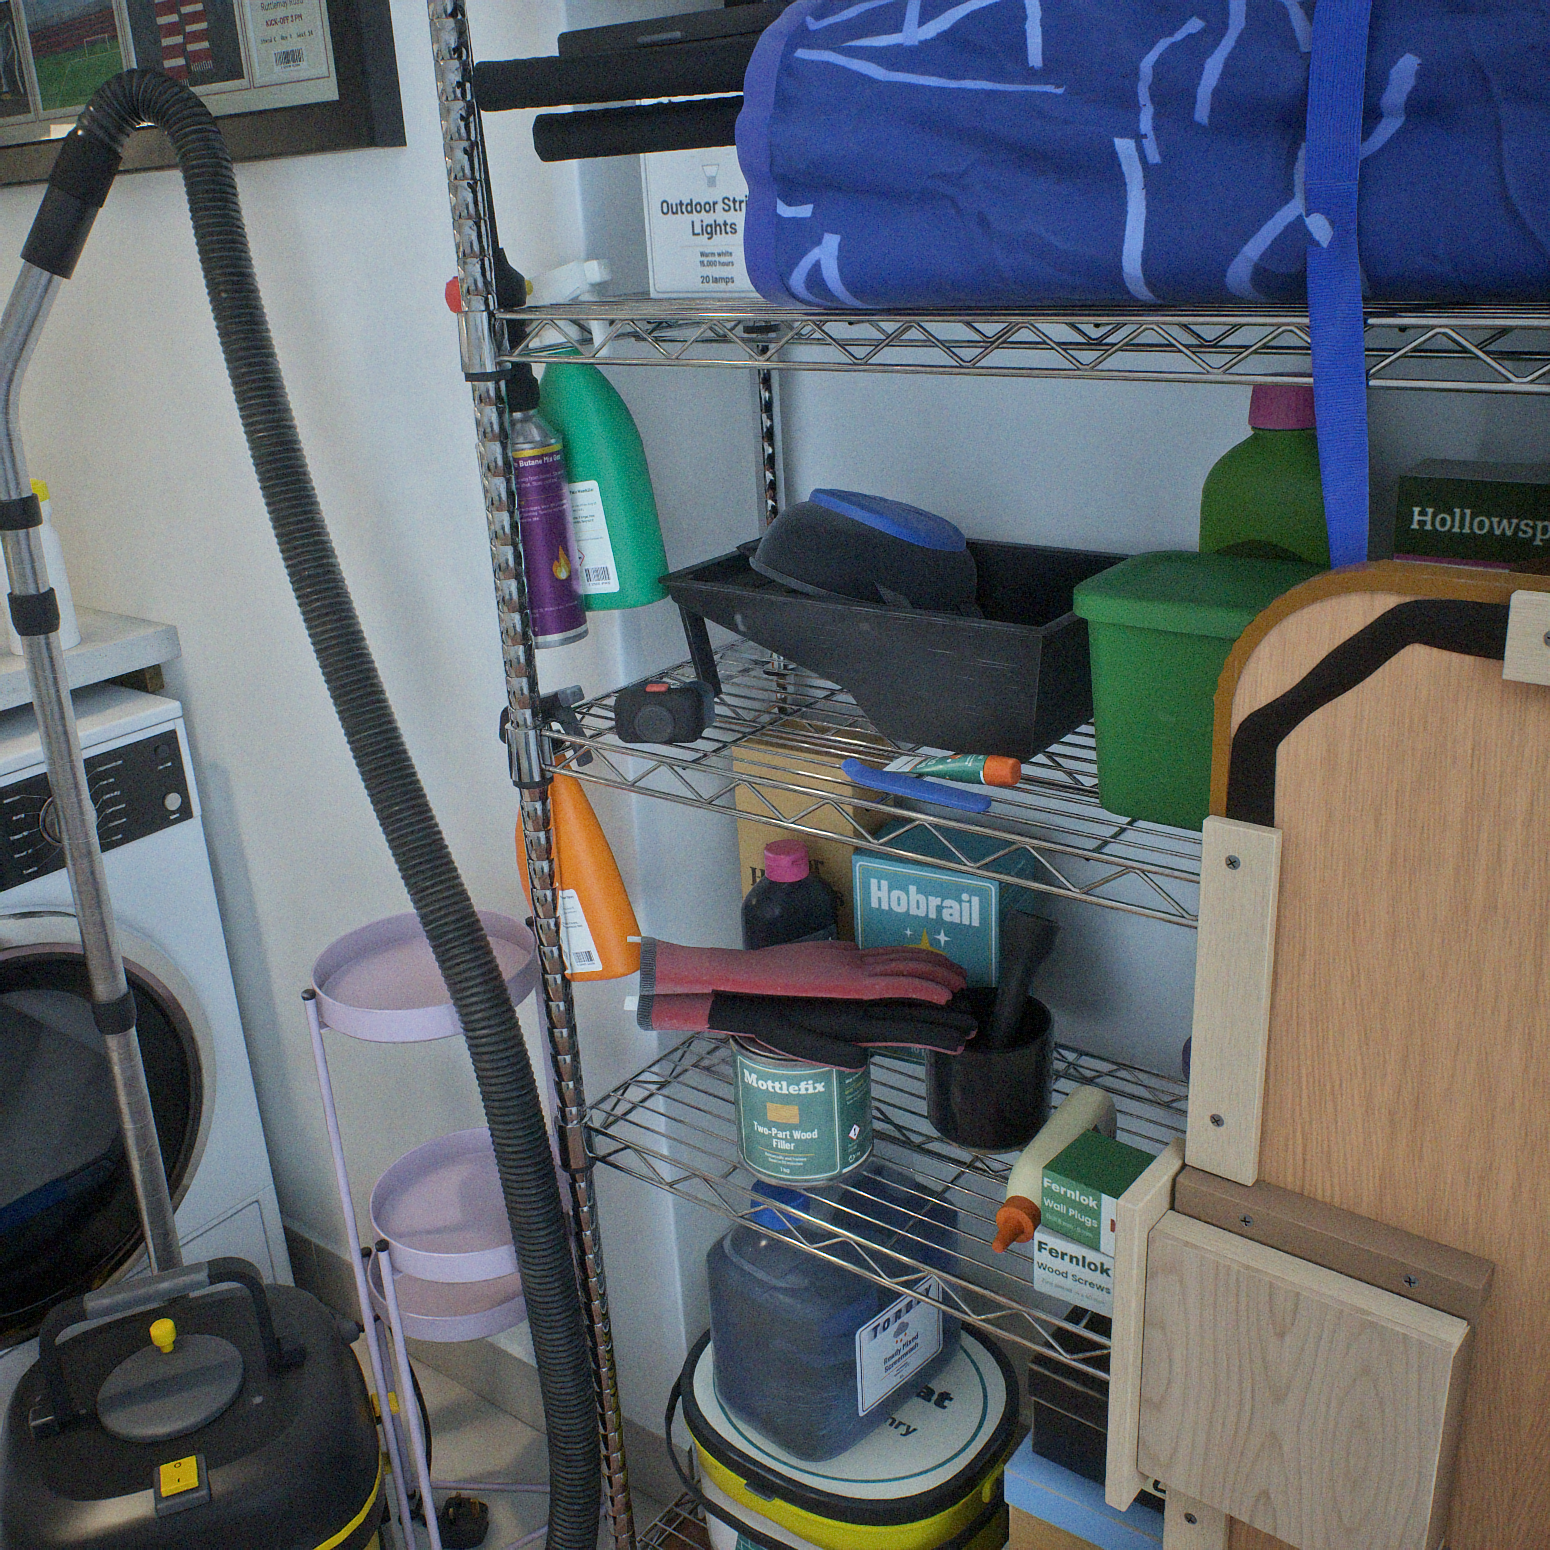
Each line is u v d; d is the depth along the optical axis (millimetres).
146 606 1756
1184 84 732
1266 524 1037
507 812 1474
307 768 1658
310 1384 1423
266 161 1394
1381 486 1125
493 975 1258
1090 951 1409
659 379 1295
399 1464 1488
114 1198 1715
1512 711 706
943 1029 1155
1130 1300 871
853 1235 1151
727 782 1467
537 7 1154
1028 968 1251
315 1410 1395
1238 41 721
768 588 1247
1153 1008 1387
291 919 1775
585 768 1387
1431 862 752
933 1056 1226
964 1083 1208
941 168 804
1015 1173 1120
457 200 1052
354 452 1446
